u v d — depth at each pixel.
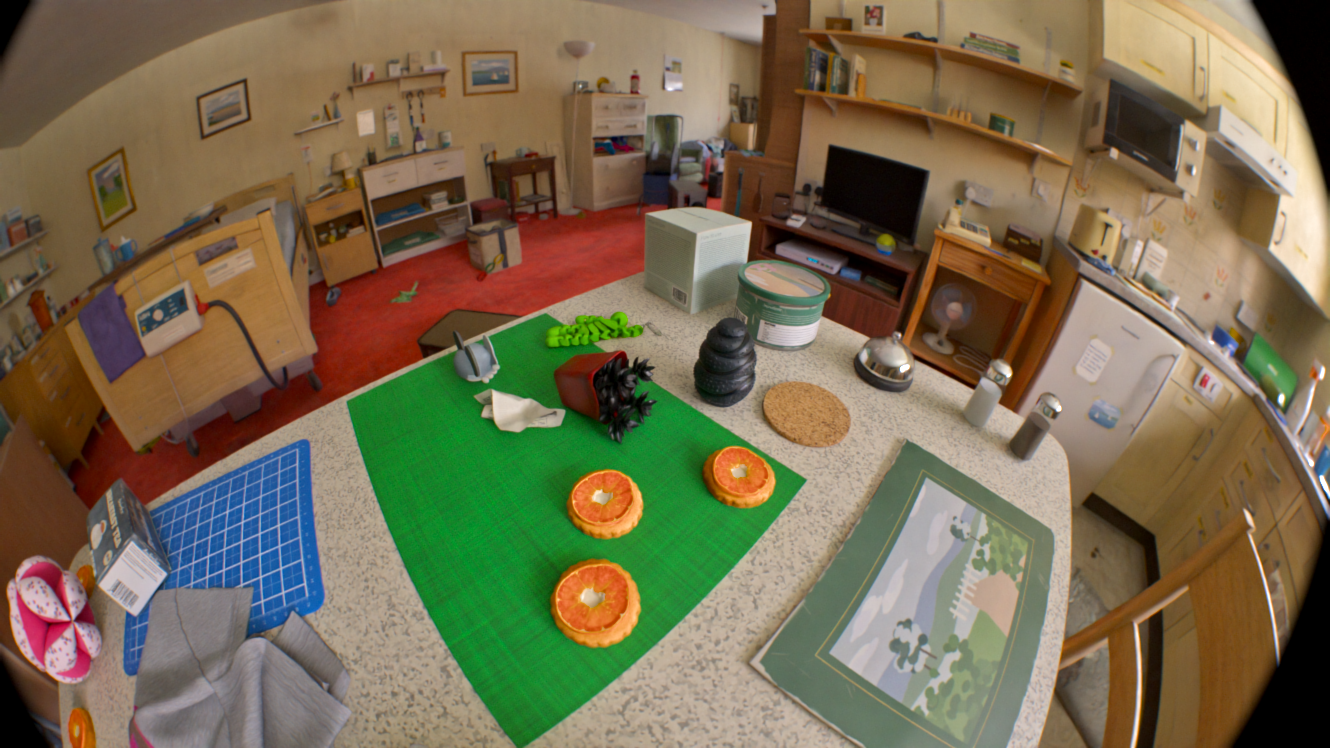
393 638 0.197
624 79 3.955
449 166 2.833
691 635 0.220
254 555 0.213
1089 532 0.794
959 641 0.179
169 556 0.171
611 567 0.248
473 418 0.385
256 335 1.028
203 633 0.134
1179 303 0.583
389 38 2.152
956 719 0.132
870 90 1.455
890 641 0.194
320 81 1.948
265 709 0.114
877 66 1.364
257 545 0.222
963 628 0.186
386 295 2.365
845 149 1.559
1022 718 0.111
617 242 3.110
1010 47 0.762
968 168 1.279
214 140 1.502
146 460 0.930
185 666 0.101
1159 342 0.511
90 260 0.875
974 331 1.546
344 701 0.148
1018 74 0.841
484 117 3.140
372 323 2.047
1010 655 0.154
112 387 0.545
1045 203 1.048
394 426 0.368
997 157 1.147
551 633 0.217
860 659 0.188
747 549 0.272
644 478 0.330
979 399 0.355
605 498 0.301
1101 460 0.762
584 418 0.390
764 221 1.803
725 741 0.159
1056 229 1.044
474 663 0.193
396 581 0.234
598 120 3.497
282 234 1.790
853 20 1.312
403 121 2.637
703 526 0.290
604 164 3.799
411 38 2.280
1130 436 0.649
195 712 0.078
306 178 2.254
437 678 0.180
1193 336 0.386
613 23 3.461
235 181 1.792
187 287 0.723
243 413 1.215
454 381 0.434
